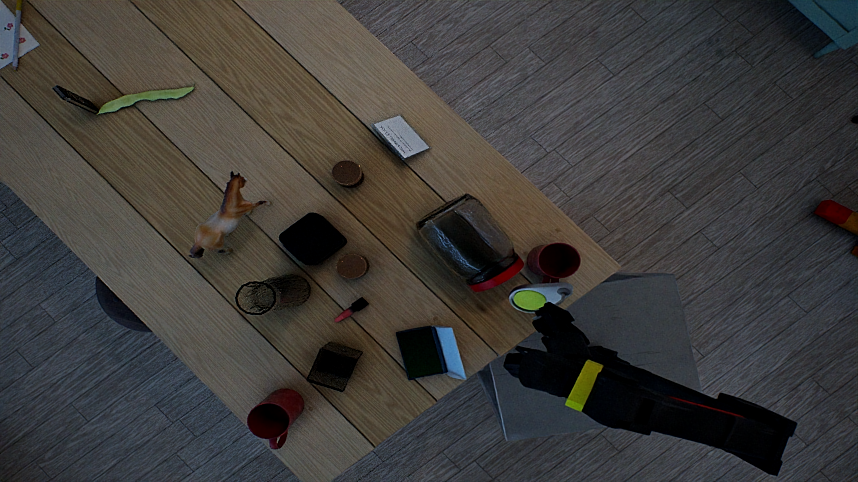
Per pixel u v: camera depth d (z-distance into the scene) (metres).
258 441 1.662
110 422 1.672
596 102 1.717
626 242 1.687
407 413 0.936
